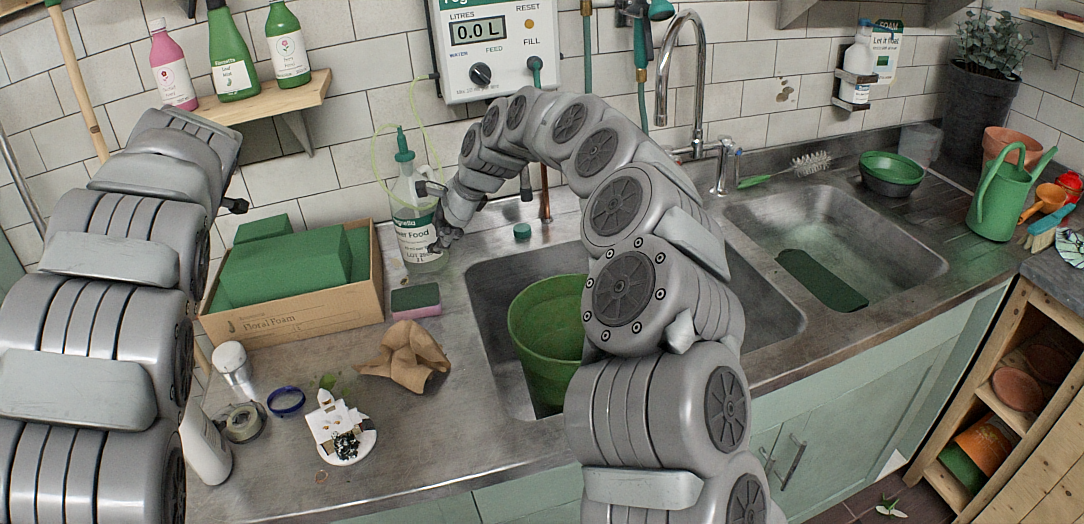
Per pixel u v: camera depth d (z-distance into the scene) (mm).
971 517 1120
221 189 375
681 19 888
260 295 855
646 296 331
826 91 1310
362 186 1075
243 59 771
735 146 1167
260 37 862
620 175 414
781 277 975
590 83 1031
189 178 308
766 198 1260
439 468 672
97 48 758
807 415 882
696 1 1081
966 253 989
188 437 589
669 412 291
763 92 1251
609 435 322
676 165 456
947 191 1236
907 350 904
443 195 844
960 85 1275
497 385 1182
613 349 341
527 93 624
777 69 1228
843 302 989
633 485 305
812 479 1103
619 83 1130
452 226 852
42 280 203
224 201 628
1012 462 991
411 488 644
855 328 831
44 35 704
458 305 977
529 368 899
